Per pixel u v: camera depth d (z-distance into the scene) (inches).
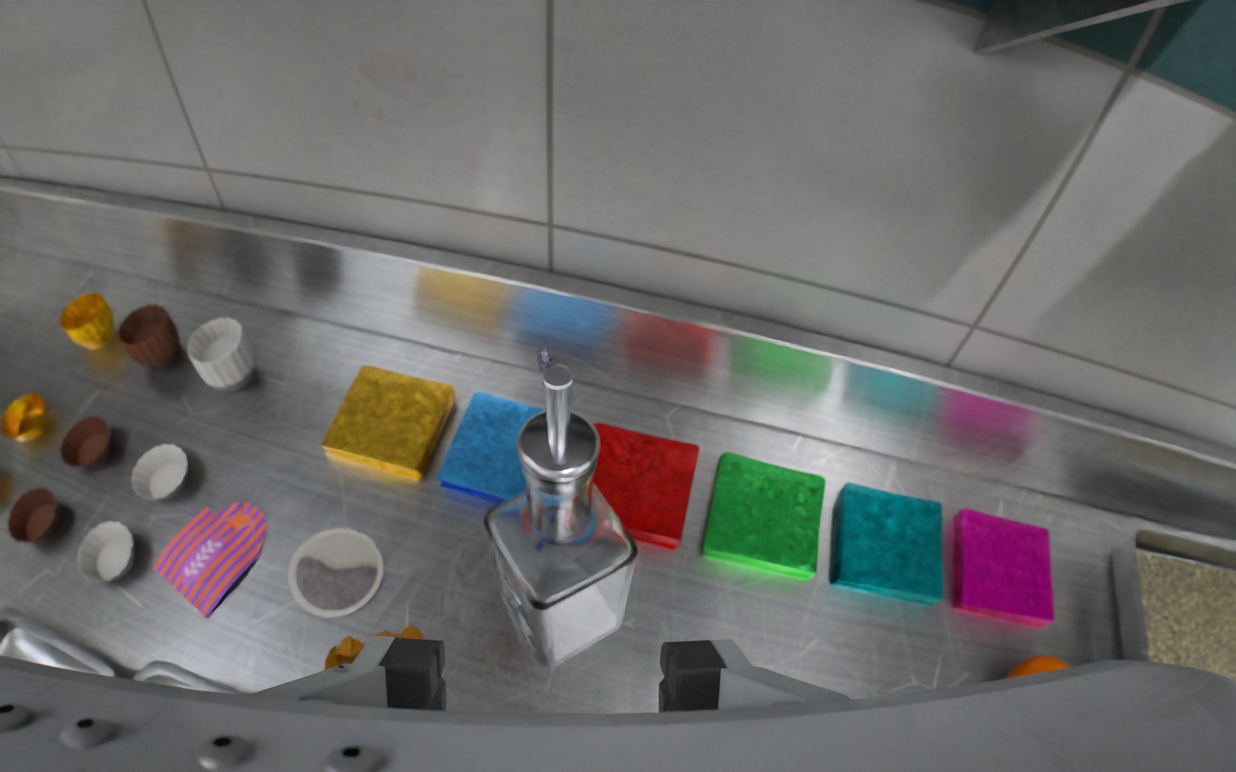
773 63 12.73
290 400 20.68
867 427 19.82
